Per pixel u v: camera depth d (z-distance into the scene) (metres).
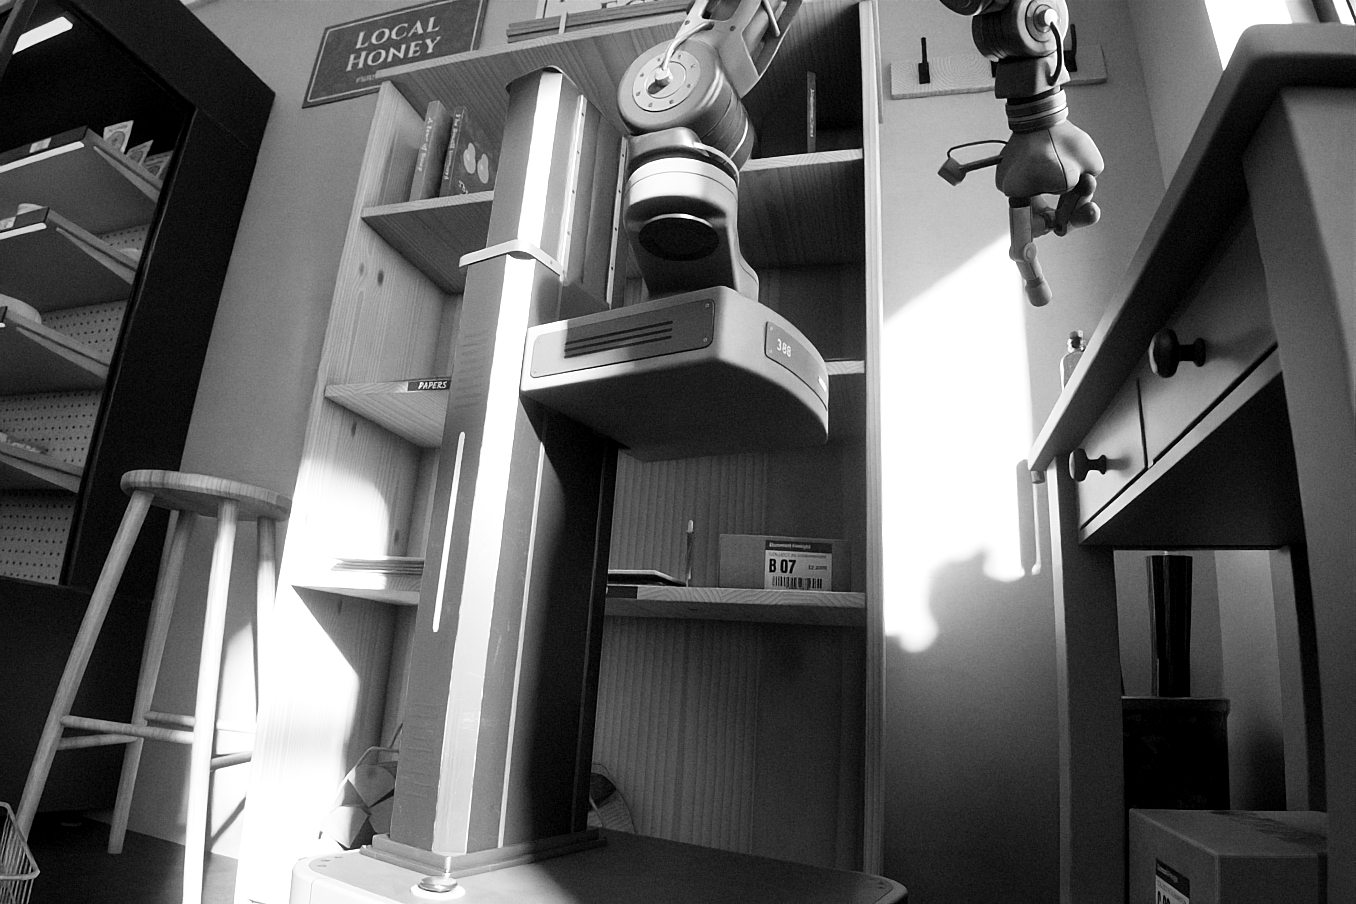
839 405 1.282
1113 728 0.837
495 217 0.965
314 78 2.168
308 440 1.381
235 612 1.738
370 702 1.517
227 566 1.369
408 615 1.603
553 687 0.885
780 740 1.347
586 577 0.954
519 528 0.859
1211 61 1.167
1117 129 1.497
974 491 1.387
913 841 1.259
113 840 1.457
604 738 1.428
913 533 1.395
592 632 0.956
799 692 1.360
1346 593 0.303
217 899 1.288
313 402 1.401
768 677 1.381
